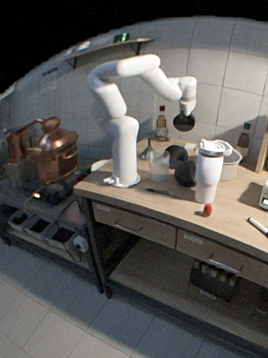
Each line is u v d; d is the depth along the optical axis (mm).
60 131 1097
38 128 1499
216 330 1540
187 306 1579
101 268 1511
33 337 1575
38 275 1819
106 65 507
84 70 978
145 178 1074
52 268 1863
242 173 1169
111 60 907
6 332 1560
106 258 1720
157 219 1040
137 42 743
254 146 1219
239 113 1086
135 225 1110
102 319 1702
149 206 974
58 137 1092
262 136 1152
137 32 663
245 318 1579
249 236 941
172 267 1708
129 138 844
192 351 1664
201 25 596
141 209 989
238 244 940
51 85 1082
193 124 1130
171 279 1661
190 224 957
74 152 1232
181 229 1034
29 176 1447
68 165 1261
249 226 969
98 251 1399
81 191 1025
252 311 1608
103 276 1573
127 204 995
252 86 924
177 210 974
